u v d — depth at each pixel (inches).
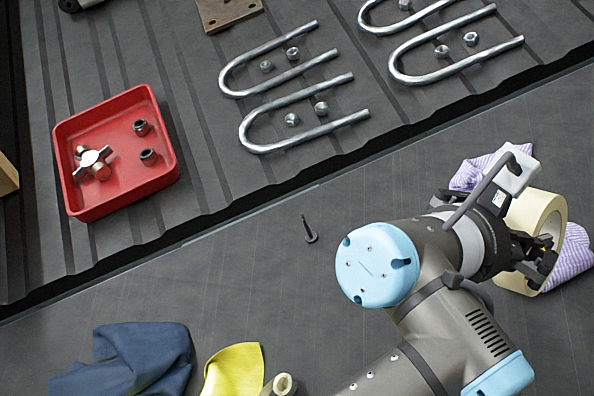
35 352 44.46
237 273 44.03
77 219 50.94
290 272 43.04
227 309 42.63
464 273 26.55
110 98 55.45
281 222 45.52
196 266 45.19
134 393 39.31
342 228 43.98
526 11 51.43
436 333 23.10
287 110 51.57
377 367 23.13
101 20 65.66
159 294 44.63
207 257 45.40
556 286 38.02
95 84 59.52
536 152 43.59
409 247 23.51
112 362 41.86
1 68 65.23
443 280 23.56
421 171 45.03
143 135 53.71
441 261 24.08
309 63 53.20
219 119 52.90
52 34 66.42
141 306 44.44
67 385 41.20
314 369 38.81
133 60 60.14
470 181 41.86
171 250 48.91
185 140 52.82
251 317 41.85
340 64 53.04
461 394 22.75
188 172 50.43
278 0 60.35
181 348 40.83
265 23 58.43
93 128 55.92
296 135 49.00
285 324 40.97
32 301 48.23
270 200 48.63
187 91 56.29
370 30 53.70
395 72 50.16
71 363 43.25
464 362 22.67
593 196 40.71
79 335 44.35
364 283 23.69
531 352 36.23
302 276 42.64
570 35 48.69
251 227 45.92
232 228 46.29
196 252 45.88
